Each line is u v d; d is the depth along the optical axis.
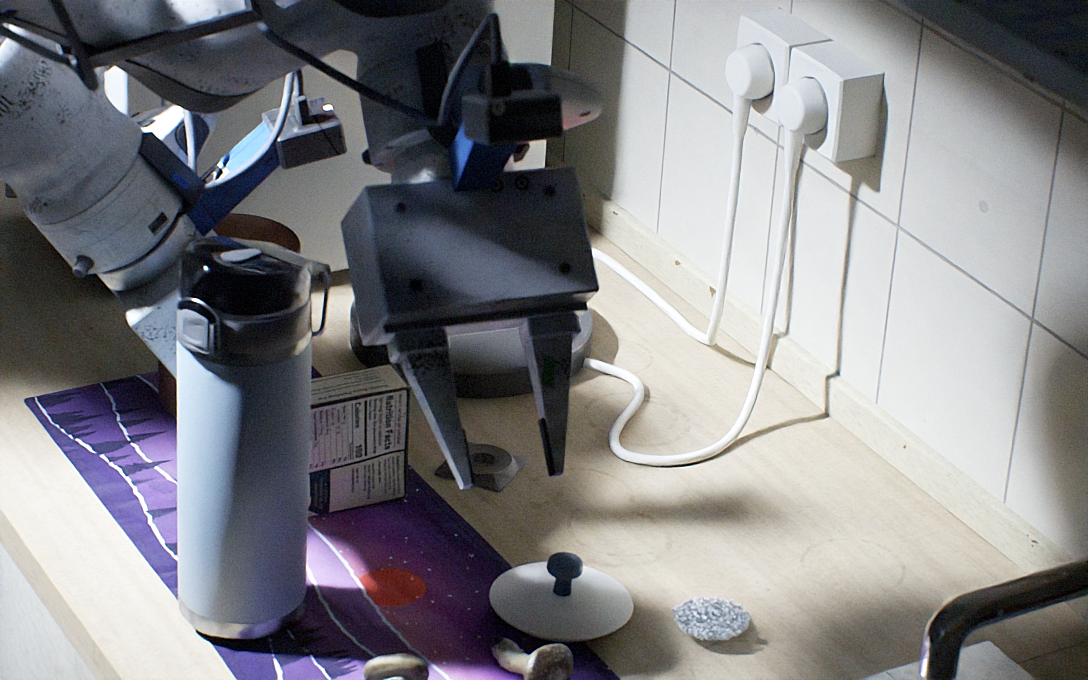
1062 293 1.774
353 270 1.566
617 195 2.258
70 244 1.690
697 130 2.129
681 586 1.818
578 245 1.550
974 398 1.881
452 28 1.552
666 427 2.002
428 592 1.793
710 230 2.141
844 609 1.804
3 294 2.128
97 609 1.756
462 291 1.524
